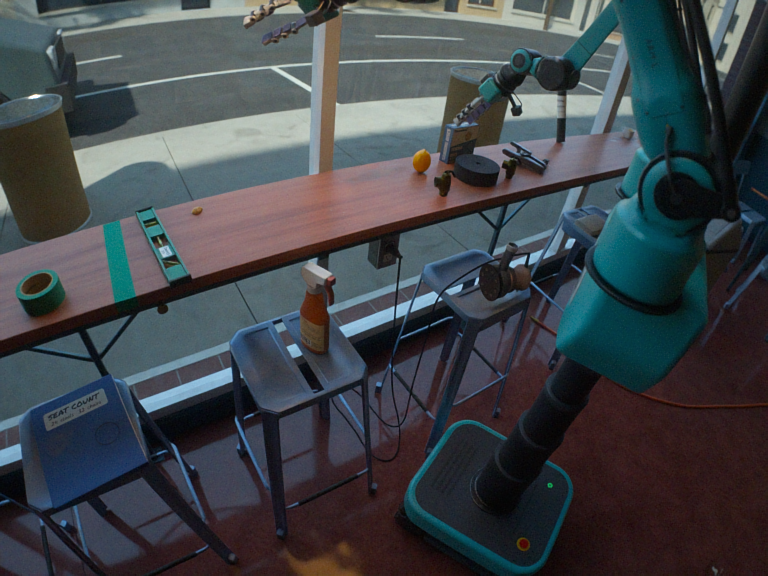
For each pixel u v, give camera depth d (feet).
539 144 5.858
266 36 2.593
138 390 5.505
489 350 7.524
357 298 7.468
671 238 1.679
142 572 4.103
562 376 3.222
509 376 7.114
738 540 4.918
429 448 5.765
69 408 2.977
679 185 1.518
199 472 5.216
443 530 4.338
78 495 2.482
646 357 2.135
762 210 12.047
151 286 2.811
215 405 5.681
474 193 4.361
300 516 4.986
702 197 1.472
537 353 7.584
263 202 3.783
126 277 2.846
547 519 4.472
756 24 9.563
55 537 4.136
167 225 3.376
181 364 5.946
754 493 5.523
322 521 4.974
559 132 5.966
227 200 3.755
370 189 4.162
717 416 6.750
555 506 4.602
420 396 6.631
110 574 3.993
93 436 2.845
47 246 3.002
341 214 3.756
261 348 3.834
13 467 4.191
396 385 6.745
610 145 6.461
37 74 10.365
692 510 5.330
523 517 4.482
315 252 3.453
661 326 1.999
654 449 6.164
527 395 6.839
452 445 5.152
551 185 4.855
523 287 4.652
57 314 2.491
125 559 4.169
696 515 5.264
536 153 5.548
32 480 2.514
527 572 4.003
